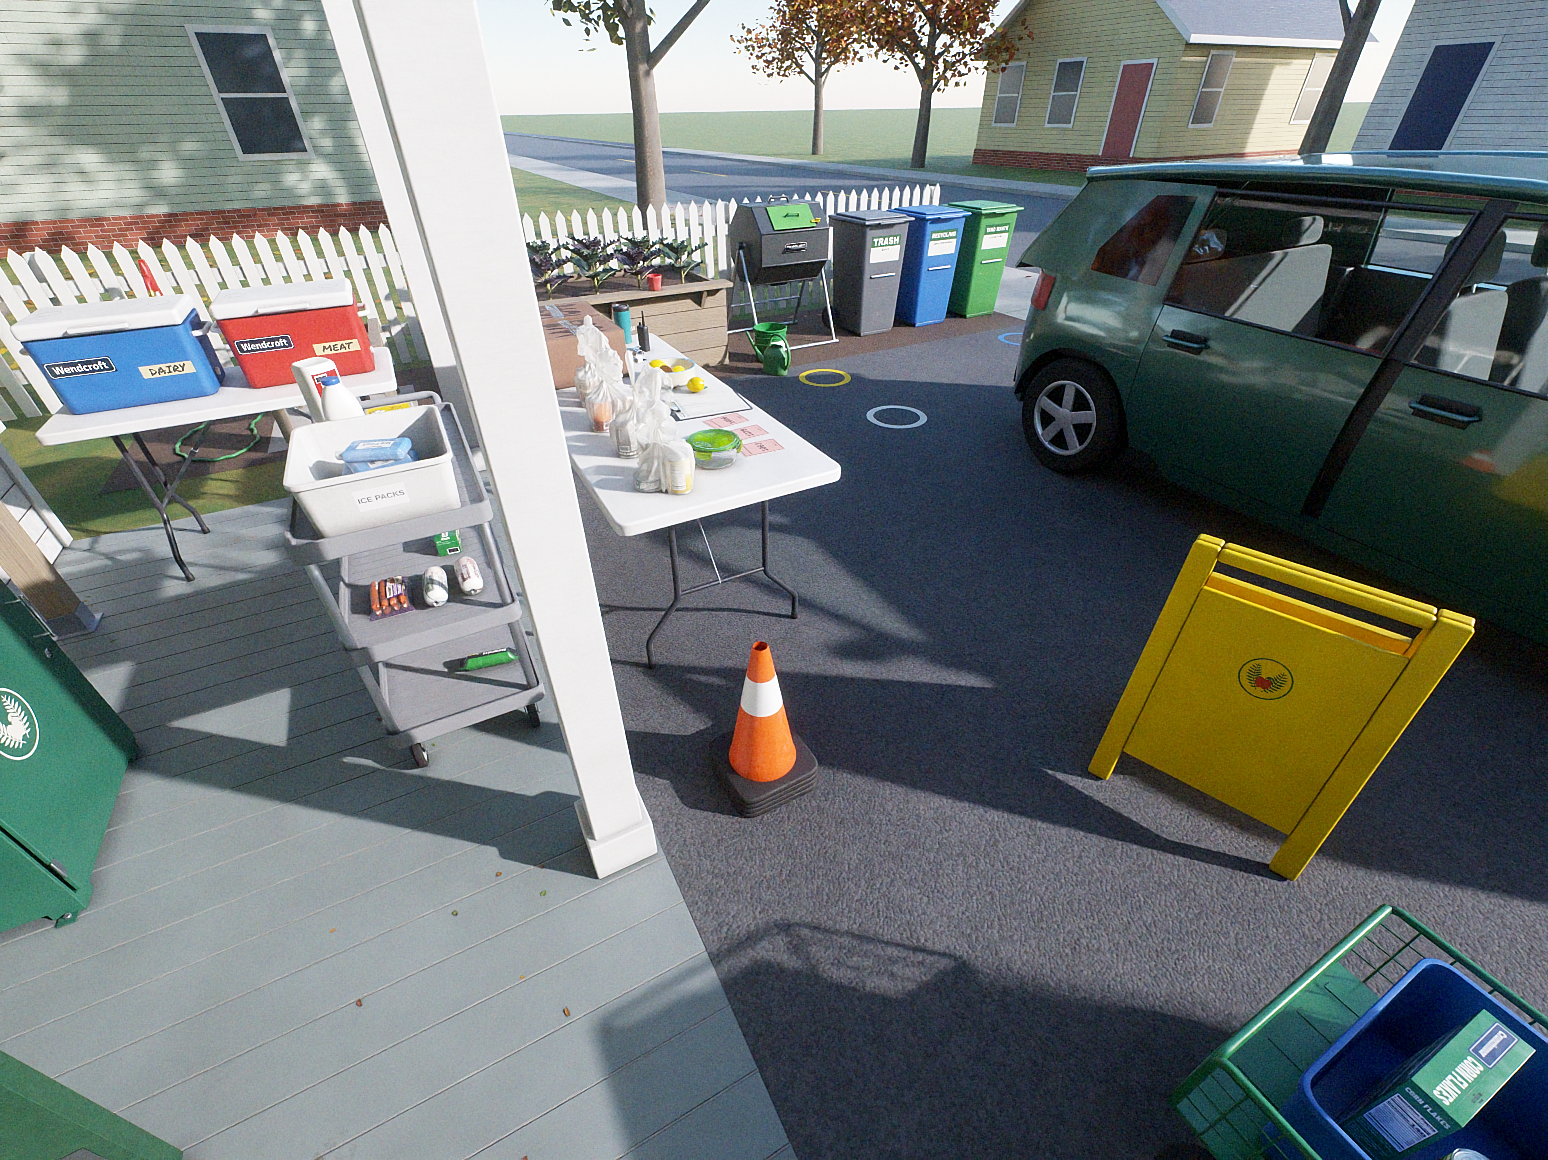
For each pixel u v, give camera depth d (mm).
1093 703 2251
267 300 2638
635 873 1770
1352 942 1107
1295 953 1583
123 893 1743
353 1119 1344
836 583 2839
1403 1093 902
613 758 1565
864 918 1664
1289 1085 1116
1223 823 1871
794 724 2192
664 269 5650
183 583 2900
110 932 1660
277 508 3445
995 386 4805
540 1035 1462
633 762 2072
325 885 1754
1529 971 1544
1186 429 2929
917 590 2790
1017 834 1851
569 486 1152
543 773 2042
